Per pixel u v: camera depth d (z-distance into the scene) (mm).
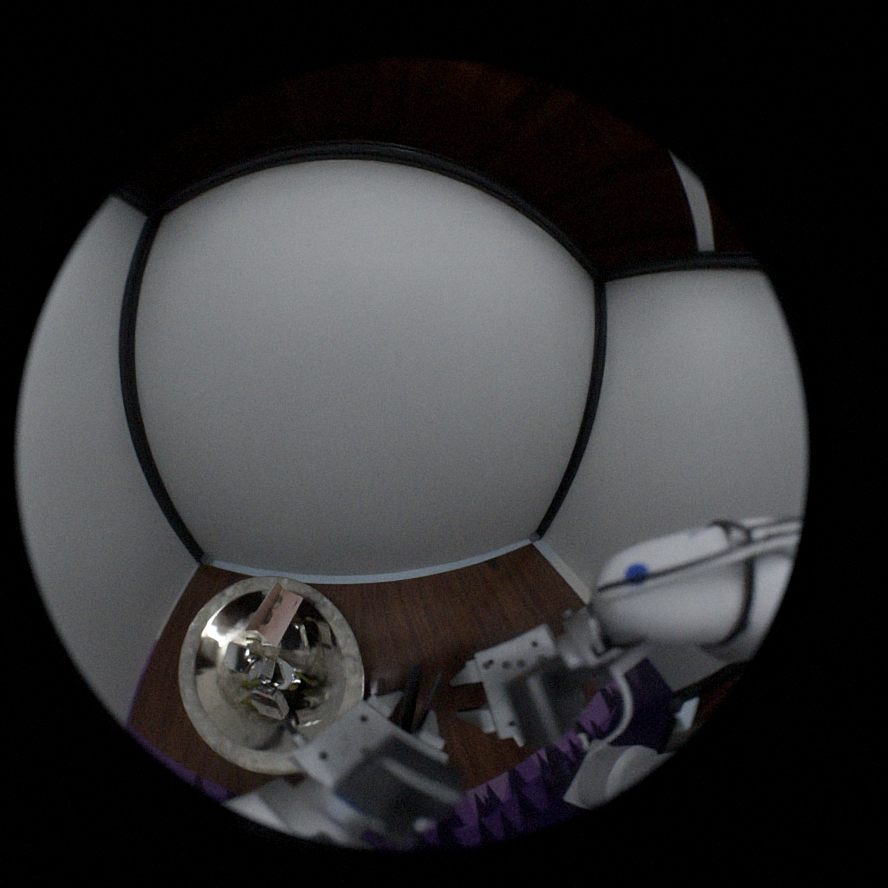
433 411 253
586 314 230
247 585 206
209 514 215
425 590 349
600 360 264
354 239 123
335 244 120
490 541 440
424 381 233
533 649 74
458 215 119
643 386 175
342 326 178
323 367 194
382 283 164
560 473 413
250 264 94
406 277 165
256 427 196
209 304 95
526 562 414
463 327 211
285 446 219
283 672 100
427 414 253
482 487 339
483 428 285
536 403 292
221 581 216
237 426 185
